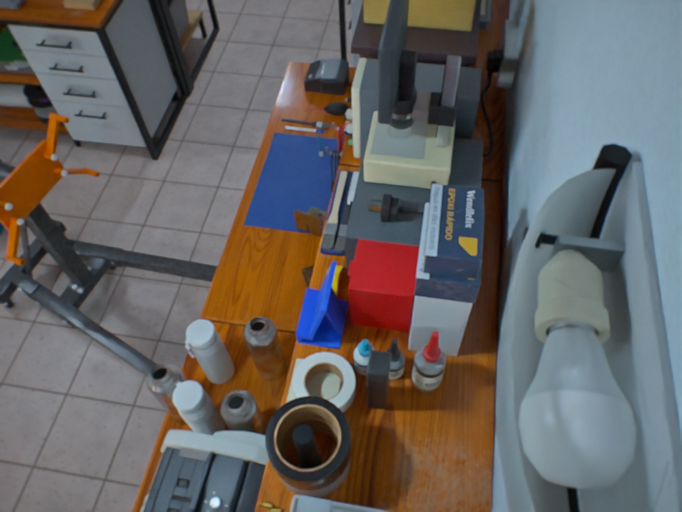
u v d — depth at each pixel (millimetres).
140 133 3070
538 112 781
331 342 878
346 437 708
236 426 1369
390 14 708
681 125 322
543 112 745
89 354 2571
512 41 1095
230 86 3536
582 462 289
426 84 955
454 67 771
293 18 3899
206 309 1791
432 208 706
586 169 506
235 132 3315
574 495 392
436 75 966
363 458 787
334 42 3743
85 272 2571
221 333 1744
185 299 2713
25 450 2344
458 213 700
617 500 329
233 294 1818
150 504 1209
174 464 1256
